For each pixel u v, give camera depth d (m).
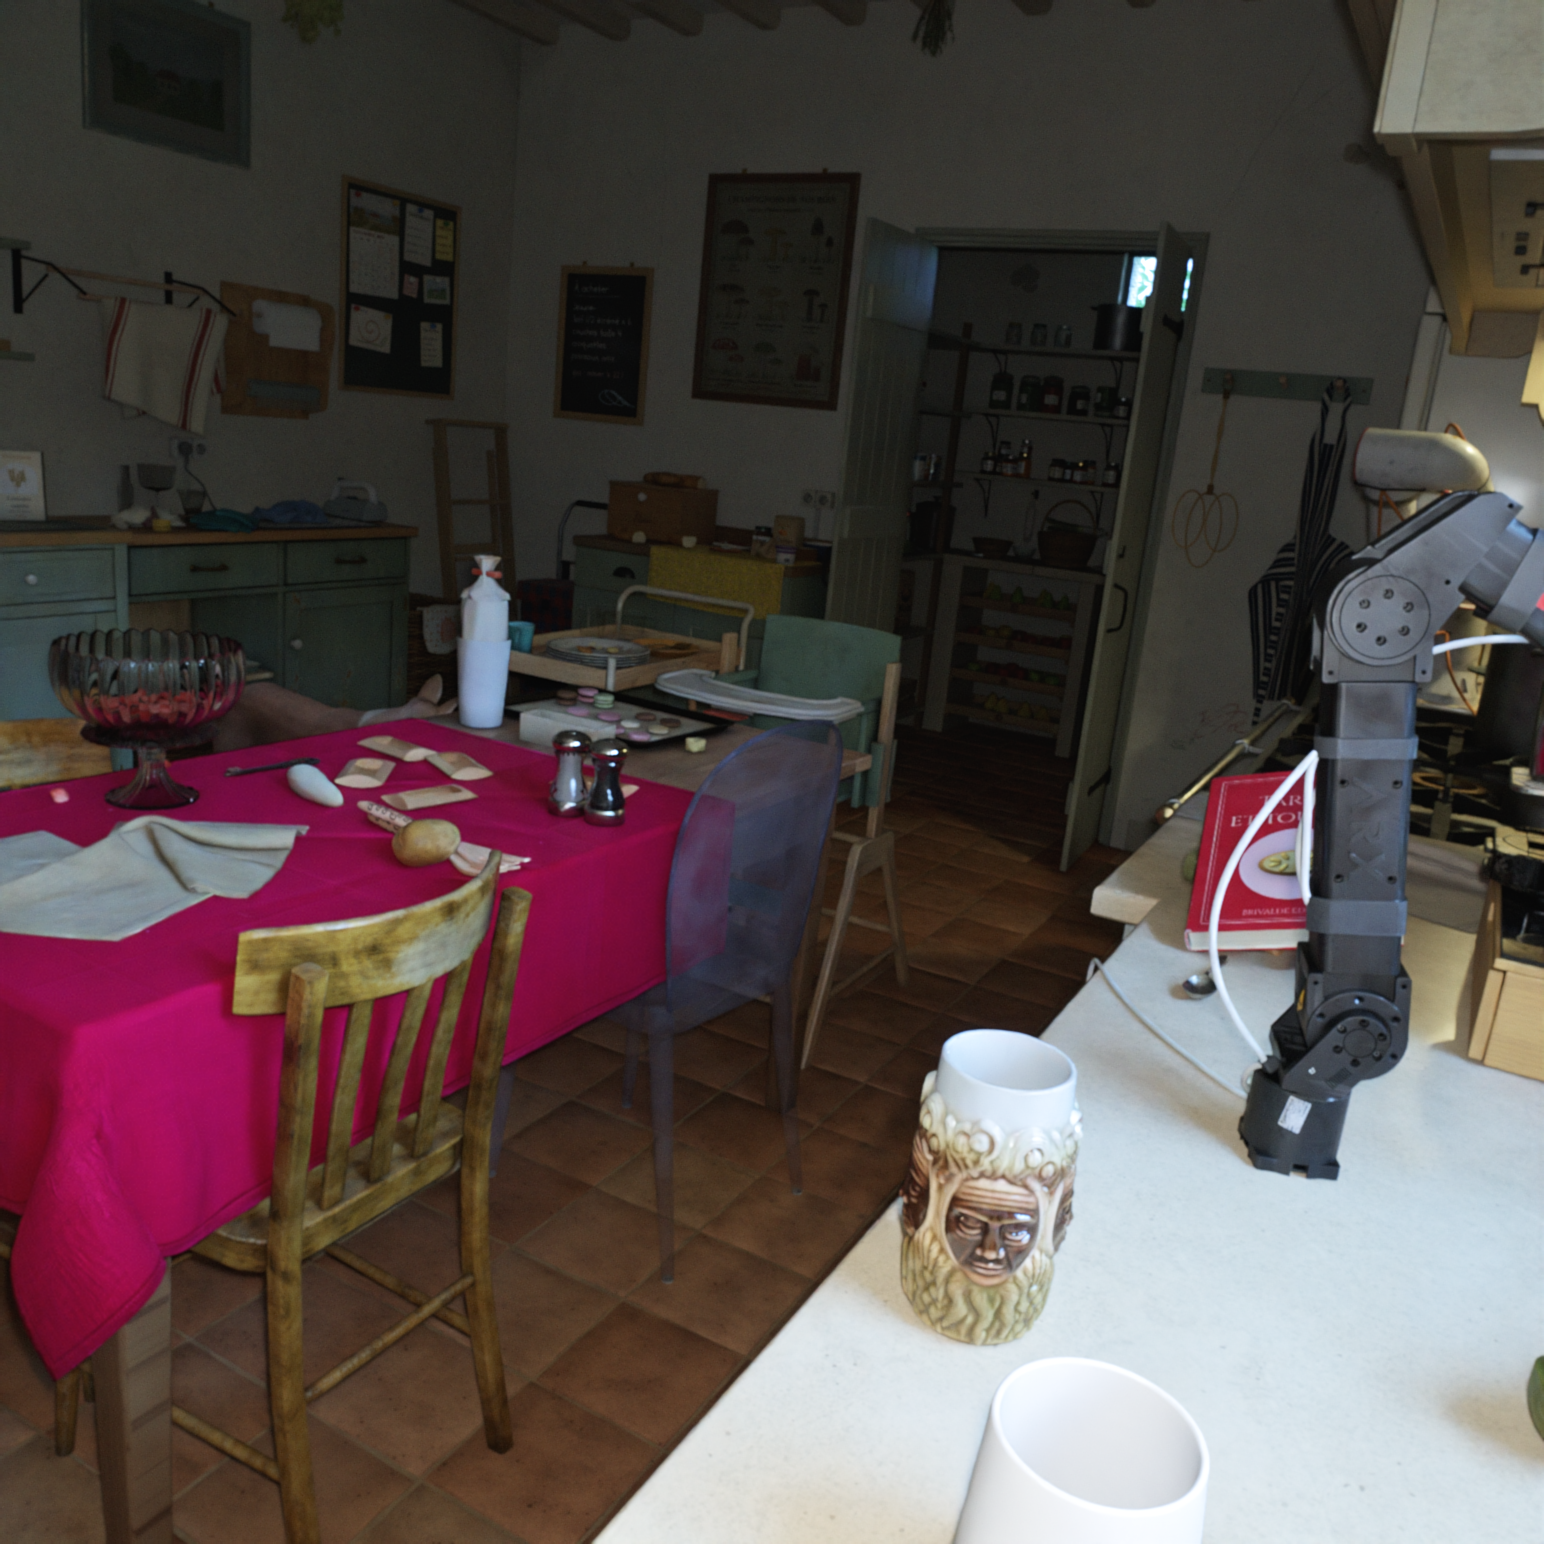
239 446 4.575
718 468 5.248
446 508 5.355
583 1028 2.925
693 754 2.383
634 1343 1.939
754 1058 2.862
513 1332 1.937
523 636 3.185
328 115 4.613
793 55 4.794
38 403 3.918
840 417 4.952
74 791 1.831
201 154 4.192
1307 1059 0.811
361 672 4.665
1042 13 4.327
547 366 5.569
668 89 5.066
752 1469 0.560
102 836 1.669
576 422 5.546
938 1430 0.593
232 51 4.227
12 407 3.852
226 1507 1.581
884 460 4.693
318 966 1.281
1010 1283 0.635
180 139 4.128
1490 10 1.185
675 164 5.107
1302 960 0.845
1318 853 0.814
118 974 1.289
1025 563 6.007
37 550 3.417
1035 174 4.446
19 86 3.678
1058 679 6.112
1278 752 2.240
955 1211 0.630
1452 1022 1.113
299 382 4.726
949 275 6.311
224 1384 1.778
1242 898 1.213
